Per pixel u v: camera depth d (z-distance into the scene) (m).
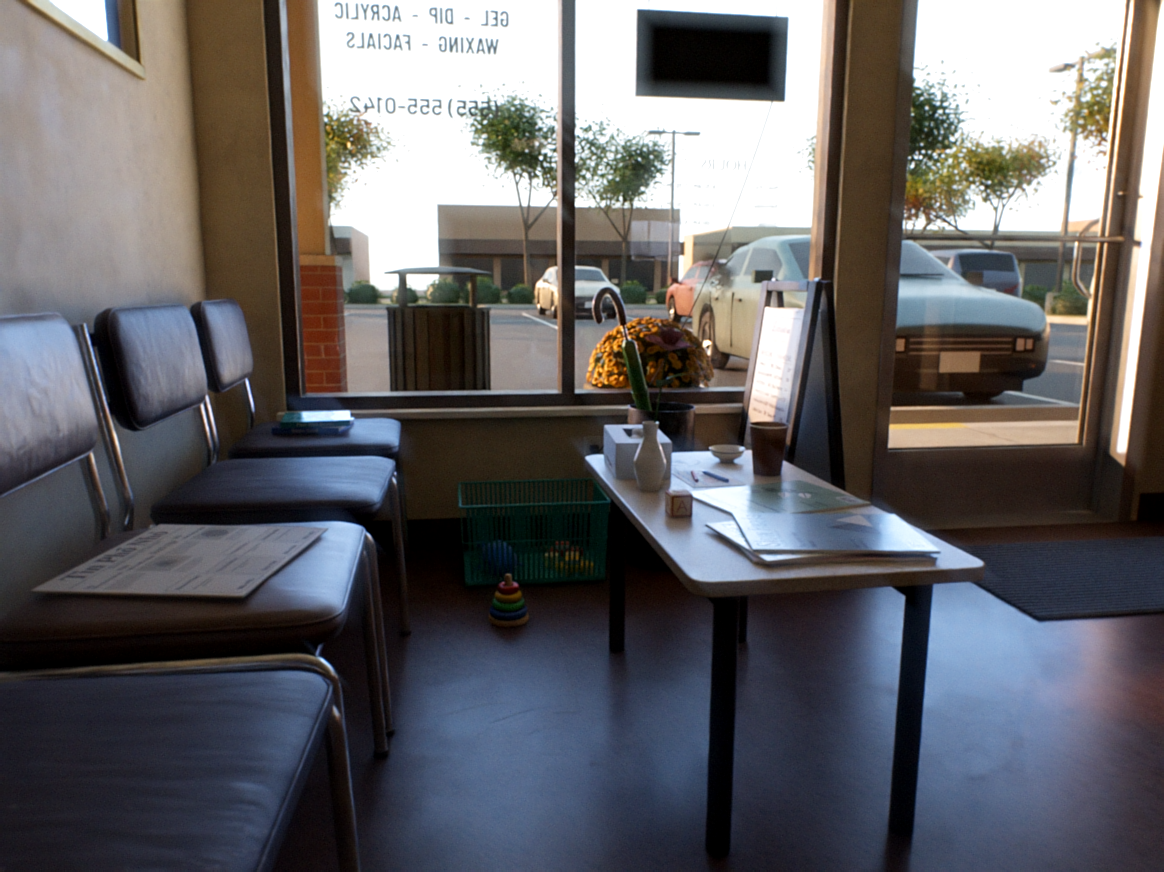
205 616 1.028
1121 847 1.315
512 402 2.748
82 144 1.682
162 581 1.105
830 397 2.403
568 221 2.675
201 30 2.404
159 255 2.116
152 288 2.061
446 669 1.909
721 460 1.936
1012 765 1.538
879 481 2.956
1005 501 3.187
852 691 1.815
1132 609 2.264
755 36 2.639
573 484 2.801
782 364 2.503
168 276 2.181
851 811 1.401
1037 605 2.289
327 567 1.198
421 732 1.641
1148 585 2.455
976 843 1.323
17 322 1.154
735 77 2.651
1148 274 2.974
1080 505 3.239
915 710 1.303
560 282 2.723
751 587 1.163
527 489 2.780
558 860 1.279
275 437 2.164
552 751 1.577
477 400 2.730
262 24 2.424
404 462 2.704
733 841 1.325
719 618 1.227
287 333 2.606
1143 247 2.985
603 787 1.465
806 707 1.745
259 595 1.081
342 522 1.429
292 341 2.612
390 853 1.293
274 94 2.484
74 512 1.609
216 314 2.083
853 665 1.939
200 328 1.997
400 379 4.089
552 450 2.770
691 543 1.324
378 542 2.732
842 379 2.880
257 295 2.549
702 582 1.156
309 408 2.655
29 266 1.457
